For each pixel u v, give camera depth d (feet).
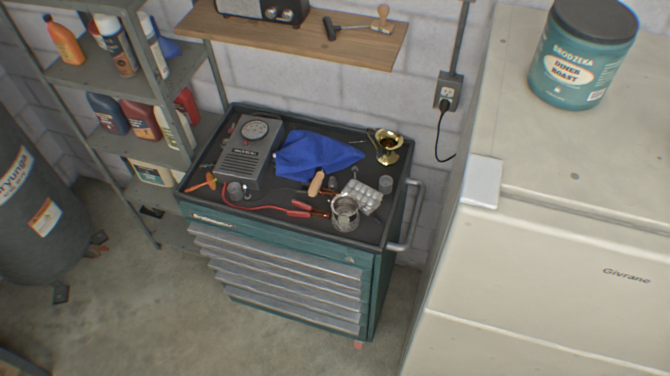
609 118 2.705
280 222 4.393
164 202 6.480
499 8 3.415
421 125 4.950
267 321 7.092
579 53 2.414
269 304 5.985
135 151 5.503
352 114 5.152
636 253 2.190
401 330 6.966
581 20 2.397
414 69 4.387
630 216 2.292
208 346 6.865
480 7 3.666
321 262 4.523
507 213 2.329
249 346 6.860
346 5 4.054
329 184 4.662
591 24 2.375
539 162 2.508
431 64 4.277
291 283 5.294
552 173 2.460
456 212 2.416
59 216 6.350
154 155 5.456
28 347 6.841
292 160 4.801
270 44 3.826
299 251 4.588
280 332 6.984
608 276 2.406
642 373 3.243
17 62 6.432
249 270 5.402
